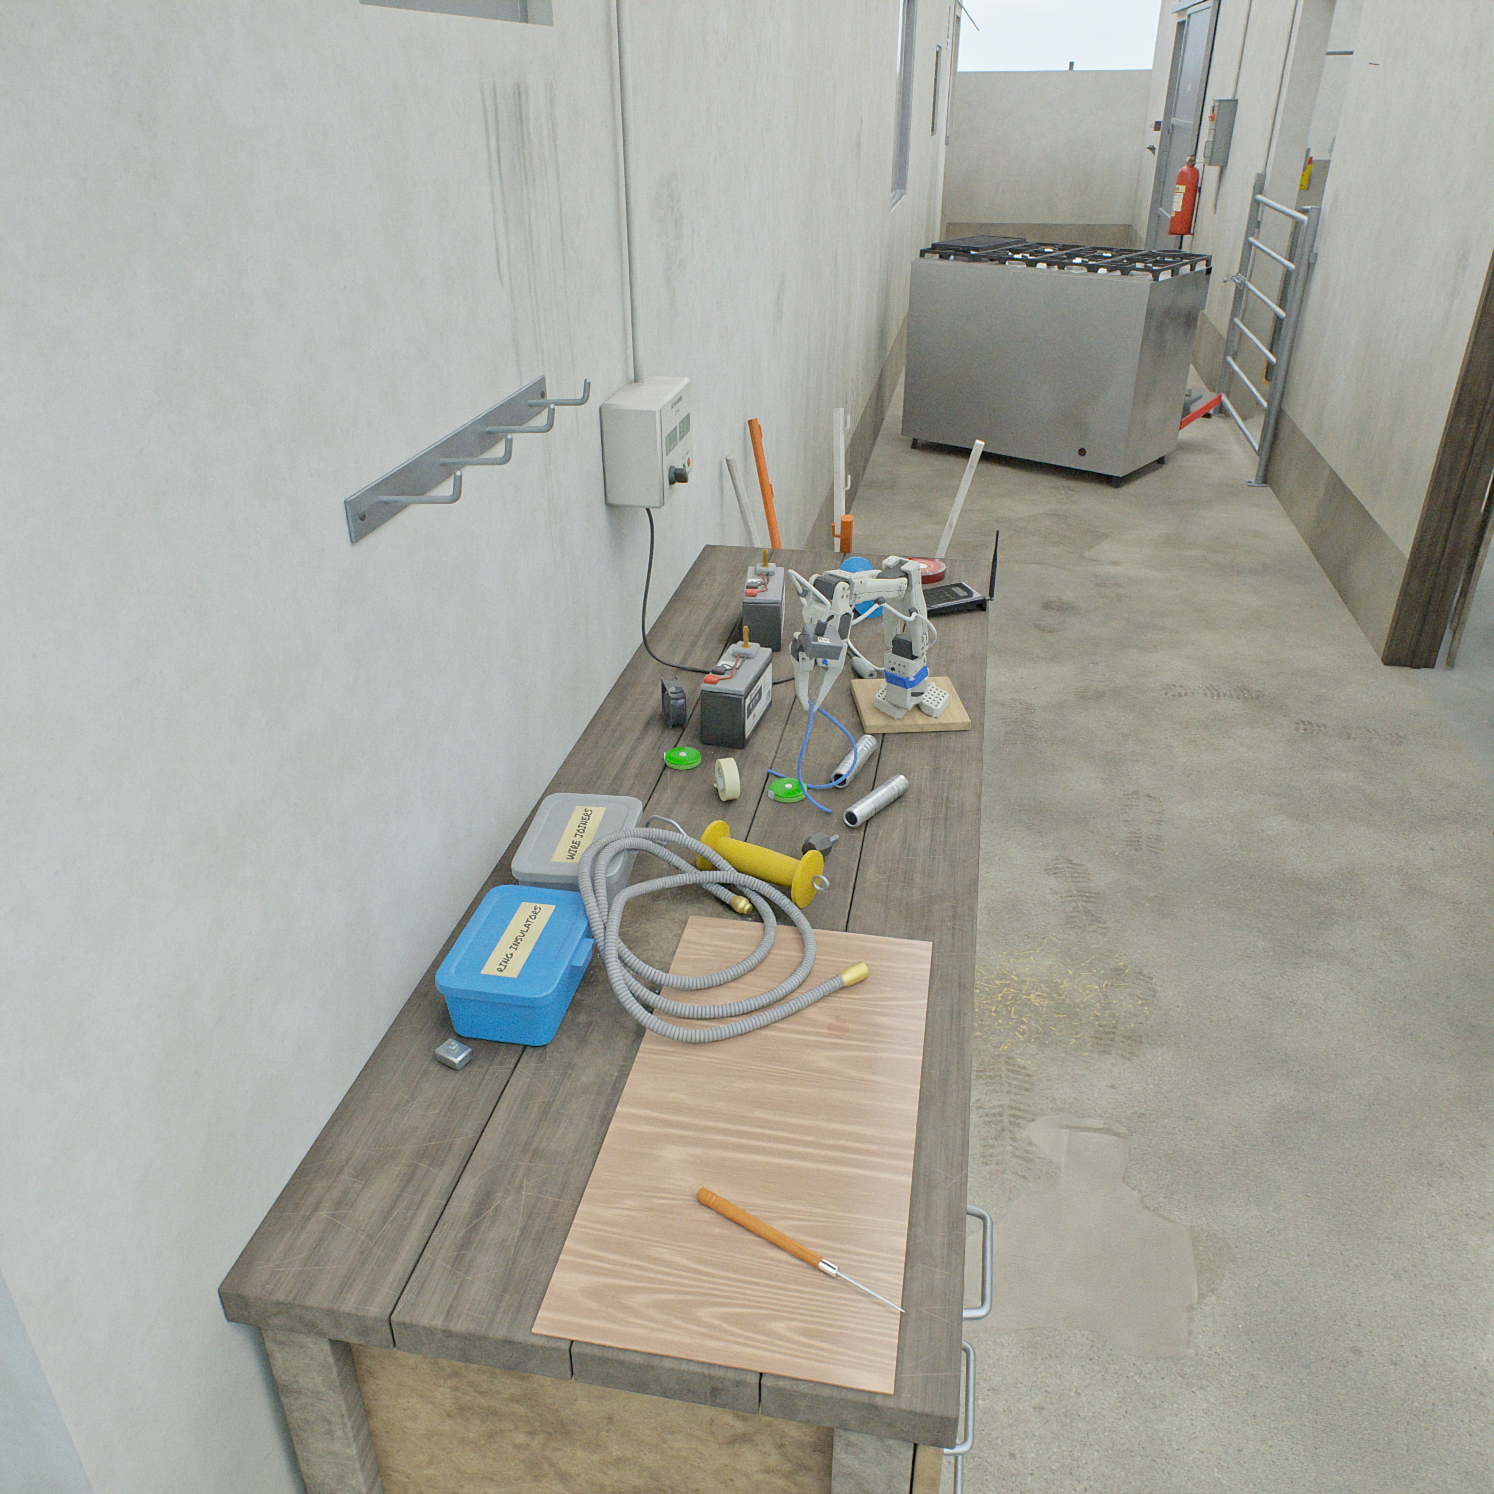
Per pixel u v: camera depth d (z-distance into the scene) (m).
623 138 1.702
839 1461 0.940
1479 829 3.147
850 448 5.254
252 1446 1.048
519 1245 1.003
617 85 1.704
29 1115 0.752
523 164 1.394
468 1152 1.090
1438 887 2.923
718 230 2.398
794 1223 1.017
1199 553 4.982
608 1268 0.980
